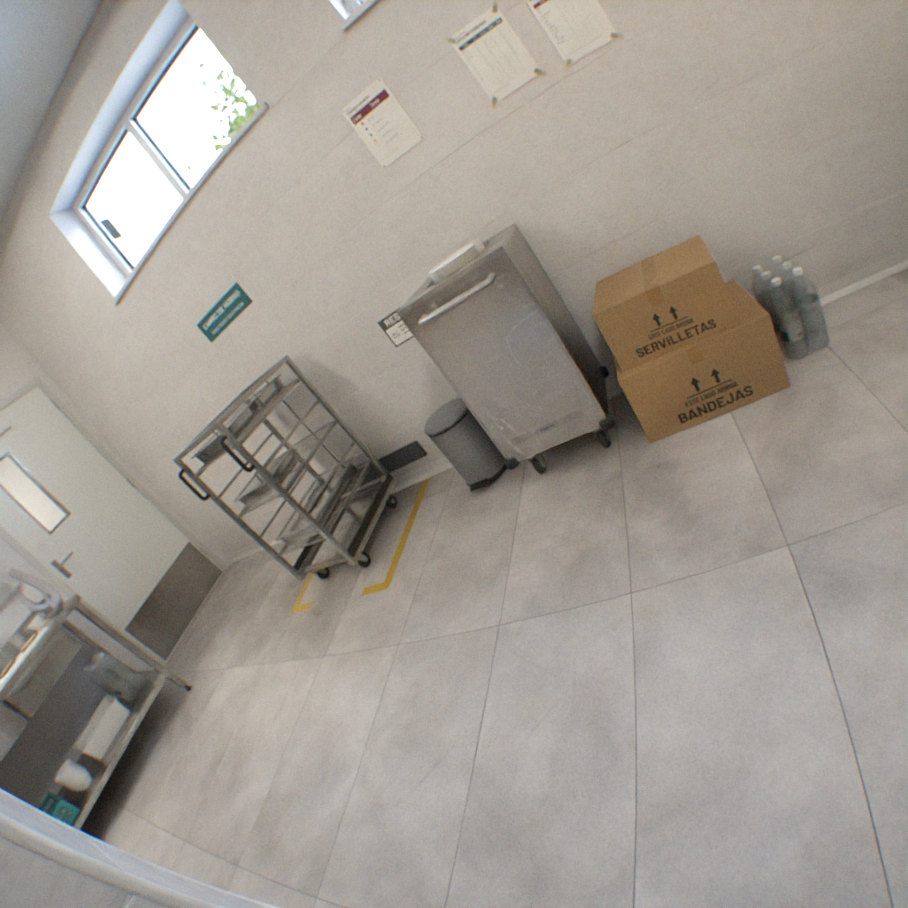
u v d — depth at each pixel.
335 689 1.702
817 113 1.252
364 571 2.277
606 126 1.472
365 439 2.597
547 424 1.767
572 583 1.445
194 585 3.332
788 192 1.449
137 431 2.968
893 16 0.978
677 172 1.515
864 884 0.487
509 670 1.324
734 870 0.626
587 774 0.947
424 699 1.419
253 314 2.234
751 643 0.950
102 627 2.120
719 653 0.983
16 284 2.367
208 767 1.735
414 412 2.424
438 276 1.604
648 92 1.366
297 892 1.047
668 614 1.152
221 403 2.644
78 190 2.078
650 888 0.681
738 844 0.657
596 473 1.791
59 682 2.259
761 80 1.242
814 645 0.848
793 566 1.016
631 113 1.425
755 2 1.090
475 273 1.468
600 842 0.806
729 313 1.374
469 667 1.422
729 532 1.217
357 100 1.549
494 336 1.592
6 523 2.318
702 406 1.583
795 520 1.102
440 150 1.635
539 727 1.118
